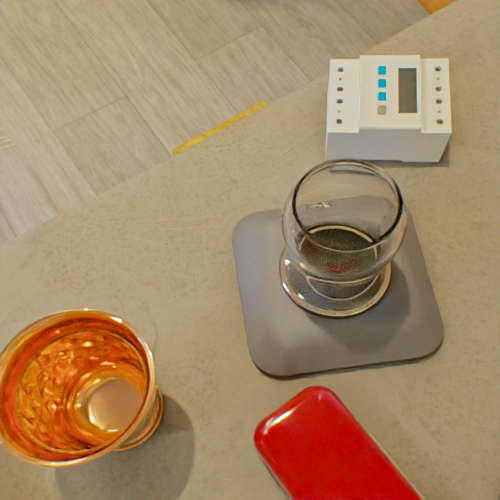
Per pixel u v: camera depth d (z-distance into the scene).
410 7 1.580
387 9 1.582
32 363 0.381
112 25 1.614
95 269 0.502
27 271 0.505
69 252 0.510
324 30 1.570
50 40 1.605
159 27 1.603
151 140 1.473
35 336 0.371
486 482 0.425
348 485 0.397
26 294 0.497
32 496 0.438
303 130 0.543
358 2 1.596
